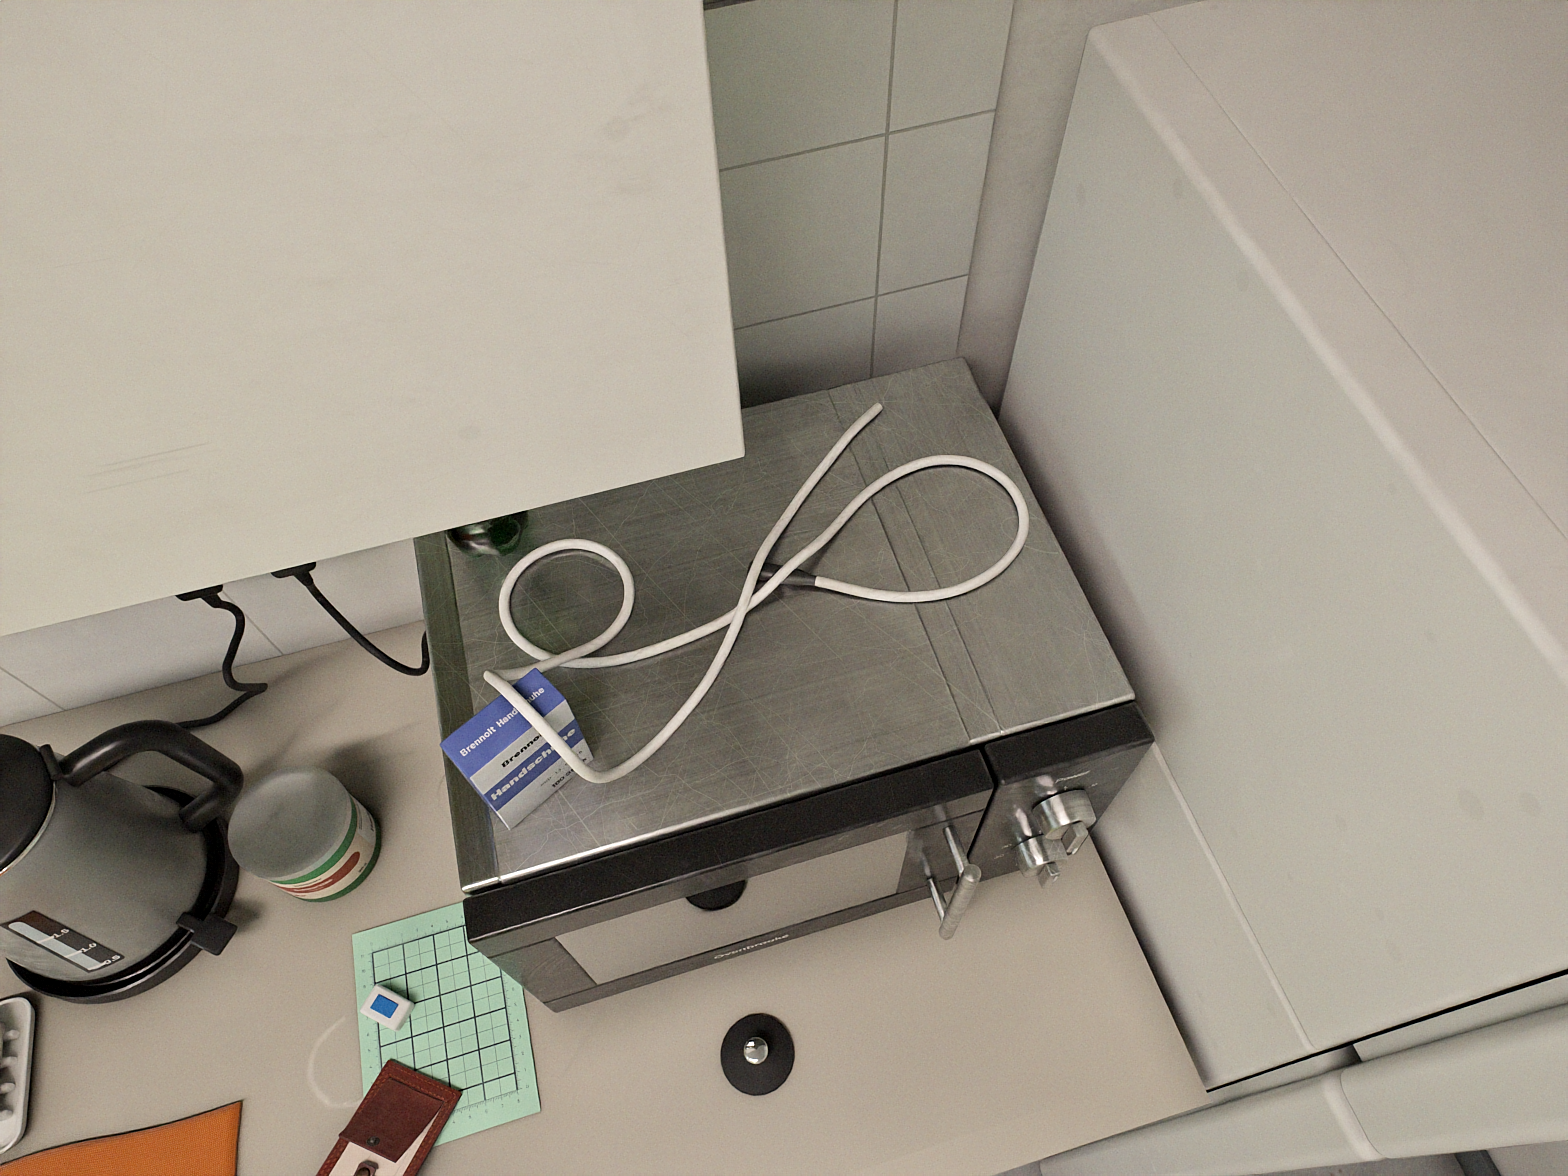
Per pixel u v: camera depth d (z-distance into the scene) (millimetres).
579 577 785
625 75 308
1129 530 750
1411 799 532
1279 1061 747
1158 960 908
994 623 757
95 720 1035
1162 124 594
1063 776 721
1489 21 627
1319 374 515
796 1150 835
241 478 397
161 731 819
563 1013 889
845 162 759
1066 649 745
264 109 289
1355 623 537
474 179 322
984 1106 847
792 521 805
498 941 671
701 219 357
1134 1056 863
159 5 262
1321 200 559
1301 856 644
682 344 403
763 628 759
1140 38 631
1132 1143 1114
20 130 277
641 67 308
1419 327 513
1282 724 625
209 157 295
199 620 983
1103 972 895
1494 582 446
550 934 690
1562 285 524
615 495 821
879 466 829
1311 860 634
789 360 913
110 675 1015
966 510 806
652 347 400
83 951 842
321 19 274
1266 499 583
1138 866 896
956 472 824
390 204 321
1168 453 671
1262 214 555
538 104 308
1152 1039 869
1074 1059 862
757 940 865
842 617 762
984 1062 863
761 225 784
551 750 660
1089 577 838
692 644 754
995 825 777
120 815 835
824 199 781
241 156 297
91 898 815
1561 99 591
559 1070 868
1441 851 521
